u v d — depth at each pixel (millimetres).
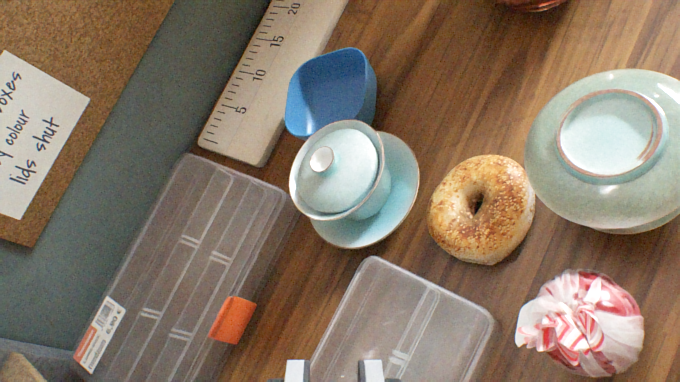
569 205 415
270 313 611
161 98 741
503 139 550
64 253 700
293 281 612
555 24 569
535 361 461
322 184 538
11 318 674
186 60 753
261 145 698
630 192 393
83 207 703
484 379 475
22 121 621
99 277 742
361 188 524
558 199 421
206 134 758
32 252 672
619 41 528
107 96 682
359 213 550
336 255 597
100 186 712
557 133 426
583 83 443
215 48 780
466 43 616
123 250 757
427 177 577
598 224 405
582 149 420
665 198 385
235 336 597
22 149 628
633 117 410
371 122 623
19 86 610
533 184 440
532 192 502
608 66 525
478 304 502
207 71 780
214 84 793
